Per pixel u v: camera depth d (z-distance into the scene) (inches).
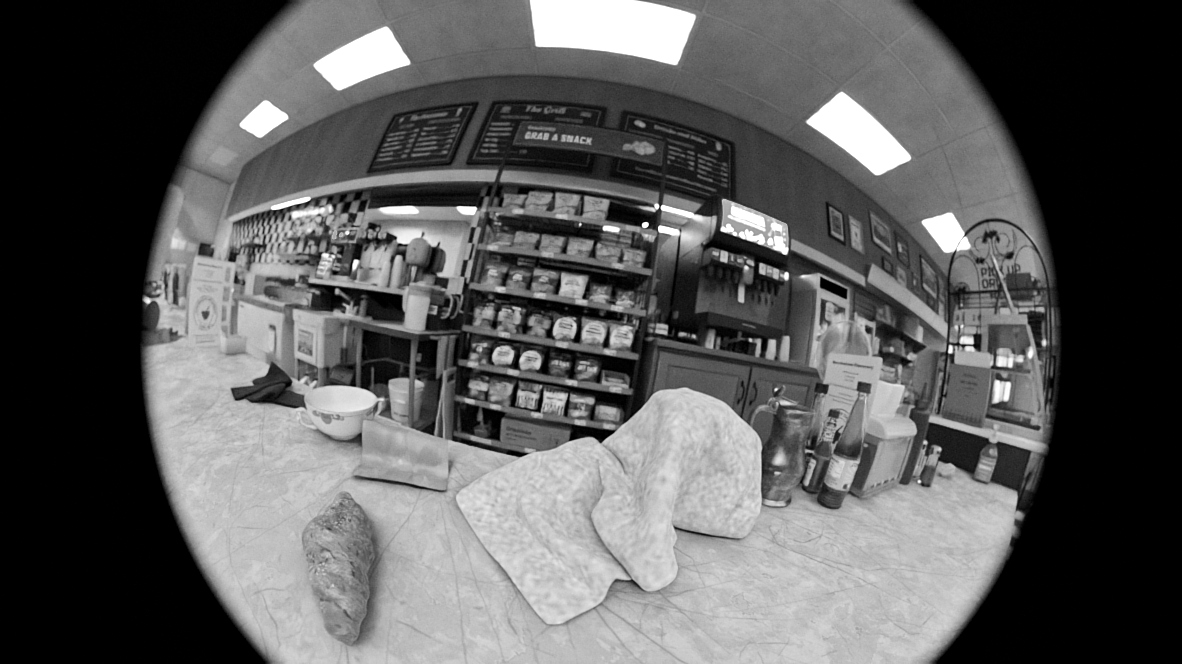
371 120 62.05
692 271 68.53
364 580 3.66
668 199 71.61
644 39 47.42
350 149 62.13
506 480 11.02
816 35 24.48
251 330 47.07
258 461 5.01
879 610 3.05
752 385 61.94
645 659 4.10
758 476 10.25
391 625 3.16
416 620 3.75
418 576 5.37
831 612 4.21
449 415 59.84
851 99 38.22
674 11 34.85
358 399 13.57
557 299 59.34
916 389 97.55
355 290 75.48
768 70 45.27
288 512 4.29
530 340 59.33
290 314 50.04
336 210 73.09
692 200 72.06
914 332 83.66
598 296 63.97
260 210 56.58
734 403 61.89
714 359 61.80
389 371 78.58
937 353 99.65
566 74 66.07
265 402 9.08
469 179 67.29
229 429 4.68
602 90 68.54
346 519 4.76
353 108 60.08
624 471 12.27
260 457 5.30
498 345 61.47
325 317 51.17
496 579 6.50
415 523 7.72
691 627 5.24
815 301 72.08
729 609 5.82
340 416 9.83
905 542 5.89
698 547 9.55
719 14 31.79
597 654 4.25
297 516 4.47
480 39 46.30
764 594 6.22
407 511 8.18
